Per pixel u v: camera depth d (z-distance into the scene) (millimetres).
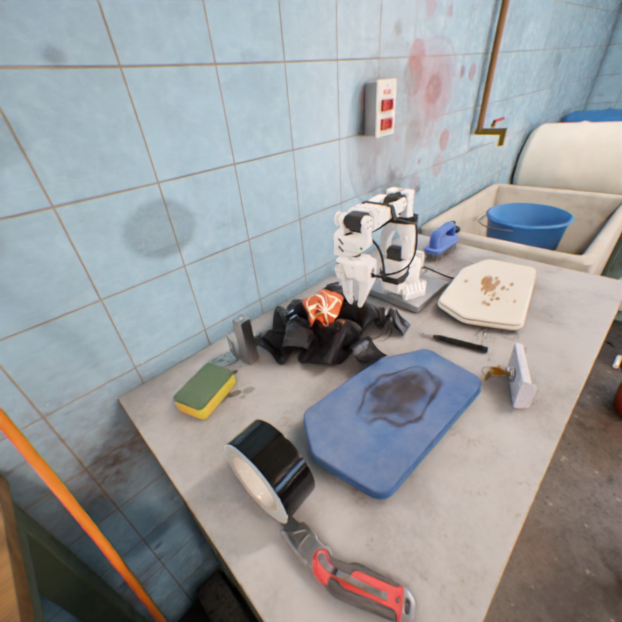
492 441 484
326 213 843
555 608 978
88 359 556
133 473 704
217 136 577
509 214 1373
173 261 601
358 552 384
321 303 662
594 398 1556
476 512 409
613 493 1217
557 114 1921
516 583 1027
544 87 1617
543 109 1723
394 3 756
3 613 368
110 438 637
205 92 538
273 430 394
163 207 555
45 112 416
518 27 1212
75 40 413
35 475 564
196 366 671
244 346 636
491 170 1524
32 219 443
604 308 721
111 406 615
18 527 502
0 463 521
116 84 455
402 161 998
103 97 450
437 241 929
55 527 624
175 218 576
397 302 786
